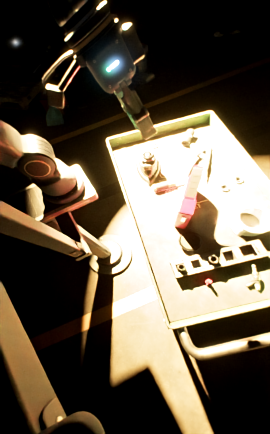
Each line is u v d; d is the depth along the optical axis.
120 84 0.241
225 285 0.498
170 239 0.576
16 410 0.069
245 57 2.359
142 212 0.632
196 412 0.981
